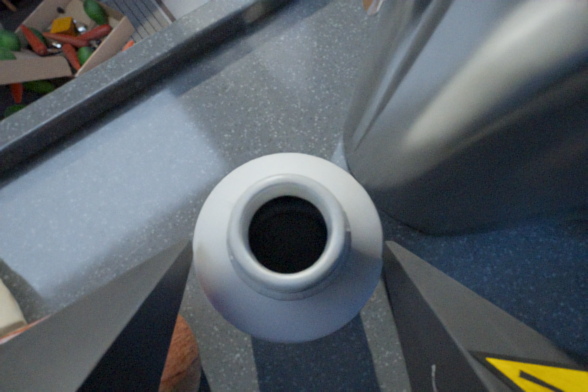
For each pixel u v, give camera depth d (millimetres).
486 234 189
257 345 173
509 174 89
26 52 1140
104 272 181
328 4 226
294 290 61
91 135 201
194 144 200
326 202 63
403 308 76
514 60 64
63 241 185
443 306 61
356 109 157
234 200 88
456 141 93
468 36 69
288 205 190
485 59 69
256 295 81
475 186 105
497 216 120
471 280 183
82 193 192
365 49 218
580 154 69
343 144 201
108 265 182
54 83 1226
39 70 1038
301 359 172
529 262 185
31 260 182
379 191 169
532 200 97
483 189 104
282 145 201
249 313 86
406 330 74
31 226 187
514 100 69
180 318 154
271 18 223
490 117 77
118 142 200
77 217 188
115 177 194
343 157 199
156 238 186
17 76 987
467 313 59
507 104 71
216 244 87
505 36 62
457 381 51
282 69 213
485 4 62
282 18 223
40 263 182
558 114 65
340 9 225
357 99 154
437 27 77
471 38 69
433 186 123
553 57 57
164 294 71
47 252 183
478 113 80
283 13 224
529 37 59
